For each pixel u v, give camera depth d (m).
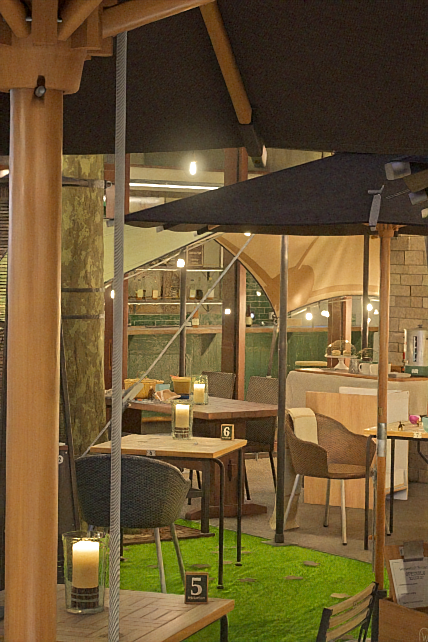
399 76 1.921
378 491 7.069
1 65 1.155
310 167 6.717
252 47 1.905
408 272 13.265
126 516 8.247
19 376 1.169
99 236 10.406
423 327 13.129
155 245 11.933
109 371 13.869
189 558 9.696
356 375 12.829
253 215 6.228
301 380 13.323
